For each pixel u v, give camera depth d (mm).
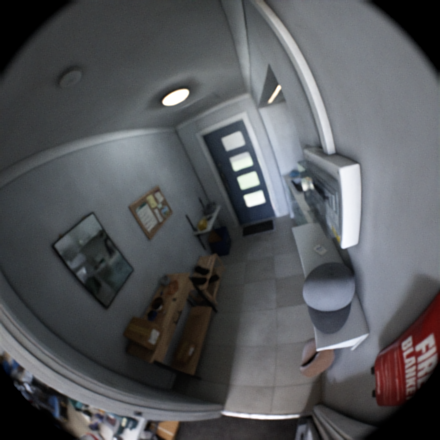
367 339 237
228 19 381
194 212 2705
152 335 917
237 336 1491
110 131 1250
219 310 1908
